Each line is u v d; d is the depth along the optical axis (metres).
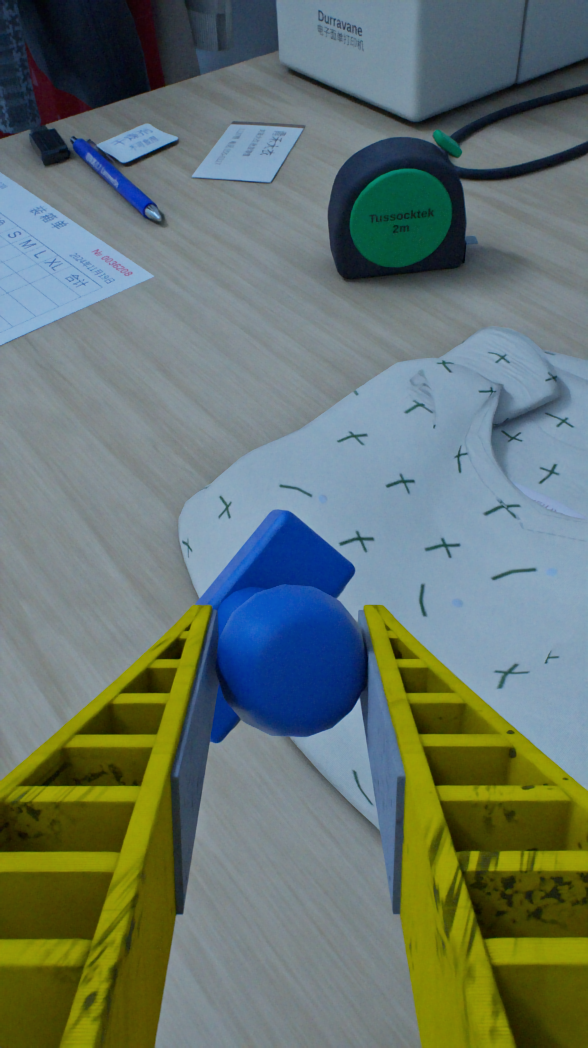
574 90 0.647
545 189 0.556
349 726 0.286
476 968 0.078
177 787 0.112
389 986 0.244
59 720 0.308
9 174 0.608
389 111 0.635
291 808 0.282
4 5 0.706
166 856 0.108
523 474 0.370
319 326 0.465
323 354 0.448
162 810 0.105
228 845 0.274
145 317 0.479
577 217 0.530
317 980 0.246
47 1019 0.080
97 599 0.345
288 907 0.260
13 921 0.093
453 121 0.633
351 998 0.243
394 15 0.587
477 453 0.366
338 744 0.286
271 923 0.258
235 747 0.297
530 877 0.092
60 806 0.105
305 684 0.149
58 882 0.092
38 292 0.501
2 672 0.323
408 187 0.455
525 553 0.336
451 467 0.362
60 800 0.105
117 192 0.582
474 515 0.348
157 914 0.101
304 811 0.281
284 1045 0.236
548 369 0.402
